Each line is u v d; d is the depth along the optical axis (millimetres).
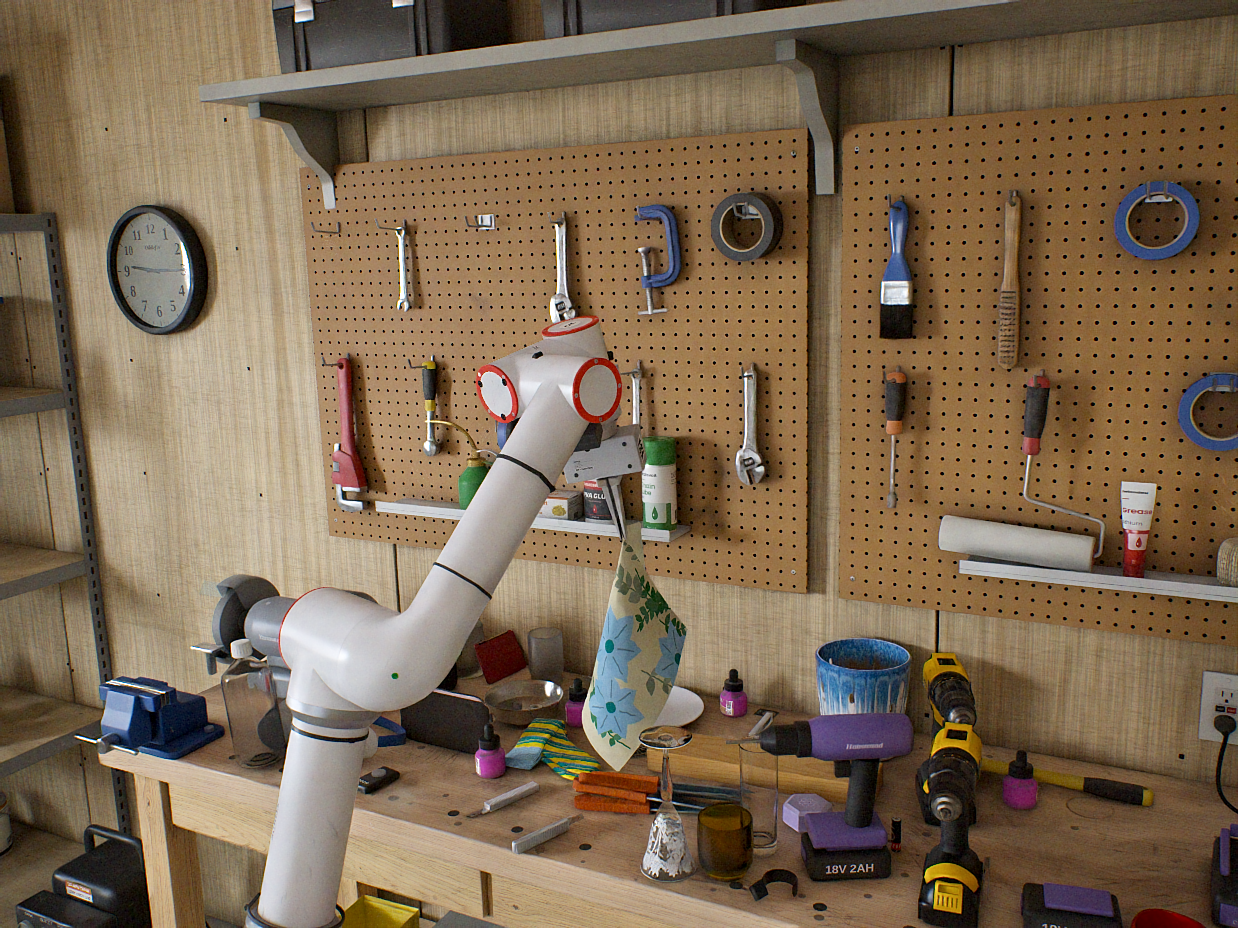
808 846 1577
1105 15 1569
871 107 1858
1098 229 1710
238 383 2658
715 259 2011
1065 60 1710
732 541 2098
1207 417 1688
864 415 1935
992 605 1892
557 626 2352
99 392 2898
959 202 1798
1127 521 1715
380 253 2360
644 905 1568
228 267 2604
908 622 1991
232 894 3019
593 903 1682
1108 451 1761
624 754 1617
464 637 1274
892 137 1828
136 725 1973
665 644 1635
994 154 1760
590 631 2315
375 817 1786
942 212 1813
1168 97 1656
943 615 1959
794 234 1934
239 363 2644
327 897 1343
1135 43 1663
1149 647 1809
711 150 1977
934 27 1620
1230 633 1727
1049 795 1777
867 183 1860
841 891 1534
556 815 1763
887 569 1966
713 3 1688
